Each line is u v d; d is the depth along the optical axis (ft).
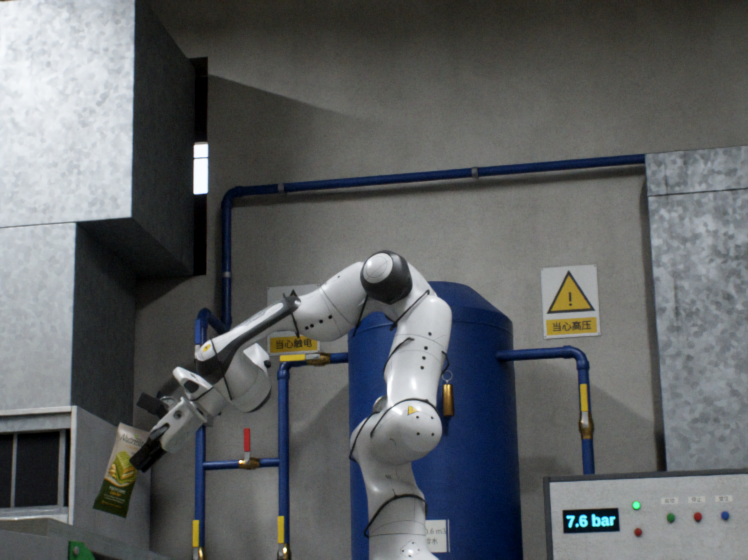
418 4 20.773
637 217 19.509
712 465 17.821
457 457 17.096
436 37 20.608
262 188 20.211
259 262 20.275
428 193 20.088
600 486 16.166
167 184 19.516
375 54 20.707
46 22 18.902
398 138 20.351
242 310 20.153
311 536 19.257
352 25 20.872
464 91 20.347
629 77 19.984
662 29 20.064
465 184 20.027
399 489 10.085
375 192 20.224
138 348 20.284
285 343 19.925
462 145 20.166
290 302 10.938
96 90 18.552
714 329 18.199
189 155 20.558
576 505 16.162
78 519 17.180
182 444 11.444
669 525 15.944
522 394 19.218
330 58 20.811
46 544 7.430
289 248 20.248
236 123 20.825
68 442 17.623
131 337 19.835
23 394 17.760
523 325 19.430
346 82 20.683
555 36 20.306
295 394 19.745
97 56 18.663
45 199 18.318
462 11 20.632
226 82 21.002
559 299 19.418
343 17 20.925
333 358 18.339
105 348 18.865
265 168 20.588
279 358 19.901
